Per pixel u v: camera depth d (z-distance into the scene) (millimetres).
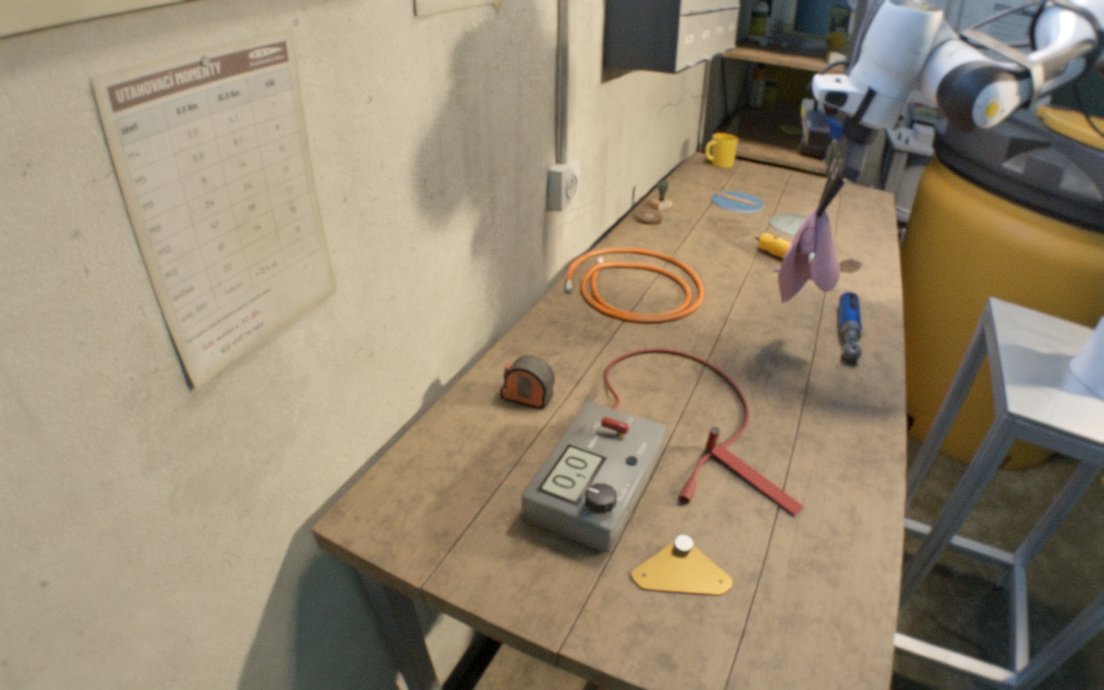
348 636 885
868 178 4310
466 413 901
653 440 781
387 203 727
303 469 708
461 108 808
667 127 1747
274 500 671
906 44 658
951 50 660
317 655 817
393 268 774
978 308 1767
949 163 1781
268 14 484
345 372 739
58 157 356
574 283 1236
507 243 1042
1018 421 895
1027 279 1605
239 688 667
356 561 695
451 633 1269
